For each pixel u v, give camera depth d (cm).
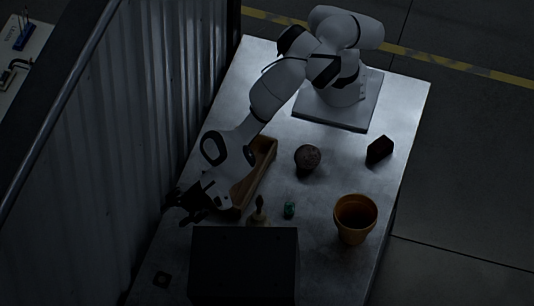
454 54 579.0
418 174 534.0
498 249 512.4
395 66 571.7
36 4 580.0
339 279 394.5
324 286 392.4
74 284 334.6
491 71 573.9
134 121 353.0
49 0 582.2
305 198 413.4
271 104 378.3
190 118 419.8
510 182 534.6
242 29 579.2
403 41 581.7
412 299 494.4
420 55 576.9
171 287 387.8
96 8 299.3
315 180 418.4
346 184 418.2
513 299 497.4
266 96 377.3
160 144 388.7
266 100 377.6
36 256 295.9
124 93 338.8
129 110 346.2
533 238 517.0
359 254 401.0
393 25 587.7
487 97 564.0
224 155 381.9
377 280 498.9
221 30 434.7
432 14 594.0
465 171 536.7
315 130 431.7
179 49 377.6
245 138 393.5
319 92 439.2
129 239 381.1
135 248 392.5
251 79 444.1
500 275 504.3
